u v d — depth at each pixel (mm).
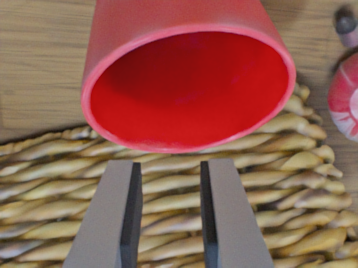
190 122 295
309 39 366
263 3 329
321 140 376
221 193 104
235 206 100
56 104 391
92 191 376
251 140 371
